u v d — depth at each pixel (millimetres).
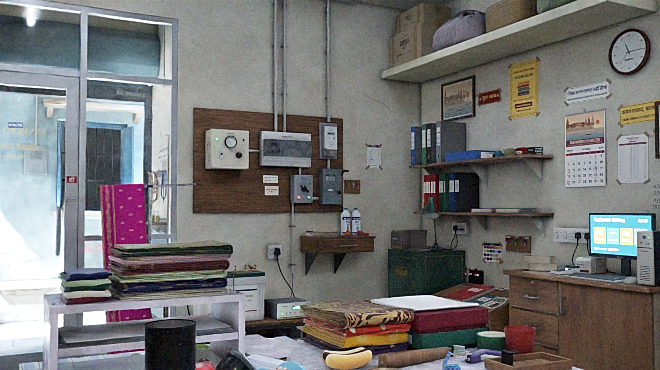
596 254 3861
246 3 5151
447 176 5258
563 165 4414
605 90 4113
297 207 5287
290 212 5276
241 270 5061
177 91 4868
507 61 4921
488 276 5075
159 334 1219
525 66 4747
